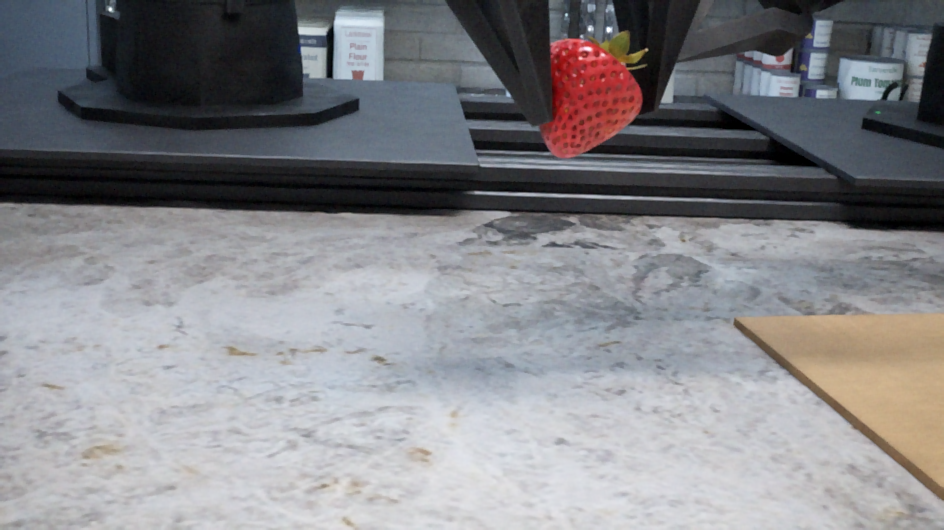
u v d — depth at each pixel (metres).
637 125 1.026
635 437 0.412
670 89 2.823
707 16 3.170
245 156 0.687
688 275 0.615
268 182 0.728
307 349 0.482
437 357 0.480
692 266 0.633
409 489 0.365
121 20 0.823
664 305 0.563
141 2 0.796
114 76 0.931
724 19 3.175
